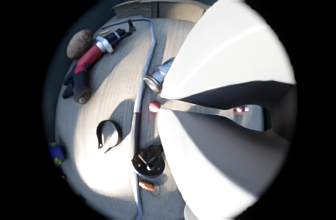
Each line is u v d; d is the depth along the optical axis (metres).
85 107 0.148
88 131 0.137
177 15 0.246
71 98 0.145
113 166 0.129
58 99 0.131
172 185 0.132
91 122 0.143
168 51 0.201
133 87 0.171
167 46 0.206
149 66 0.178
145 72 0.165
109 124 0.149
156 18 0.258
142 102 0.166
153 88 0.165
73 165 0.096
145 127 0.156
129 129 0.152
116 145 0.128
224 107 0.055
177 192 0.127
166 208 0.108
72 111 0.138
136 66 0.183
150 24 0.216
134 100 0.165
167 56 0.196
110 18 0.262
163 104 0.169
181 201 0.119
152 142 0.151
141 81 0.158
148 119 0.160
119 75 0.174
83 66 0.132
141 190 0.121
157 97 0.171
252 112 0.191
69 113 0.135
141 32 0.218
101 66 0.176
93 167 0.116
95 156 0.126
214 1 0.224
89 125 0.141
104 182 0.110
